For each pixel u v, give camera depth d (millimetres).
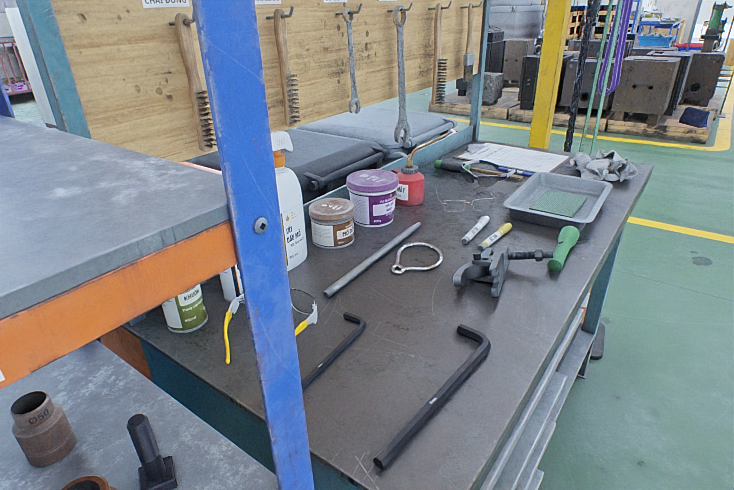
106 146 416
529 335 721
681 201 3321
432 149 1492
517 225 1072
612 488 1396
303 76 953
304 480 443
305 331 746
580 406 1682
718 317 2118
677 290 2322
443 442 550
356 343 716
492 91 5707
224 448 528
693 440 1536
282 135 828
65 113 608
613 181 1308
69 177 340
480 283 857
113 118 671
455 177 1375
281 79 865
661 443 1531
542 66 2117
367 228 1081
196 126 747
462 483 502
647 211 3184
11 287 204
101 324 241
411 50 1246
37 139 449
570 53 5486
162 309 812
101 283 236
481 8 1511
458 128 5401
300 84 952
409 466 523
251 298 320
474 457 531
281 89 914
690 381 1773
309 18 924
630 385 1765
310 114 999
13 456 525
